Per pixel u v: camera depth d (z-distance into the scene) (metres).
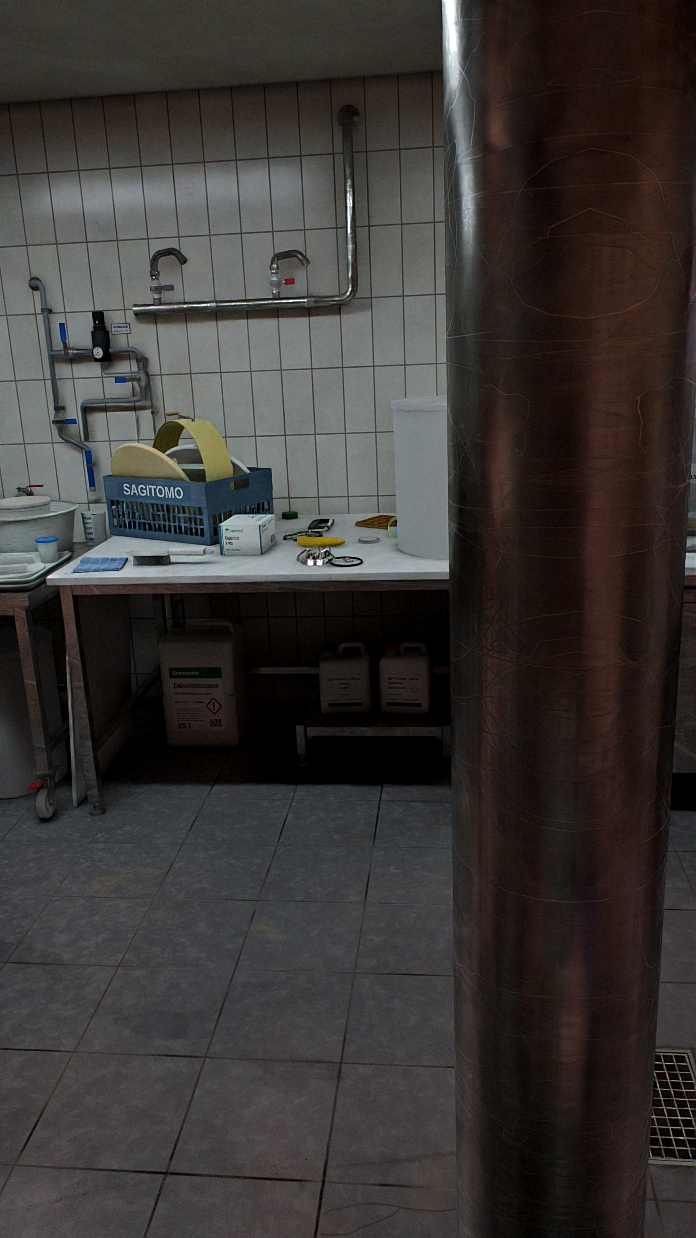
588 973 0.414
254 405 3.711
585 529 0.357
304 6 2.604
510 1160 0.455
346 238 3.425
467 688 0.406
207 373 3.694
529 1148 0.447
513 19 0.317
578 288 0.333
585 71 0.313
